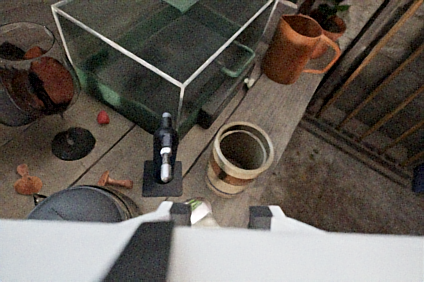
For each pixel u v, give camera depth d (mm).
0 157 451
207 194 489
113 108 537
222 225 463
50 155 470
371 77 1648
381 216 1530
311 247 68
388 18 1389
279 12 688
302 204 1470
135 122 528
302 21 638
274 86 683
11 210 411
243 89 655
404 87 1586
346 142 1712
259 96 653
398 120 1749
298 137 1726
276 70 664
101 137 508
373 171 1699
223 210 478
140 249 52
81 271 56
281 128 611
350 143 1700
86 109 535
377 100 1730
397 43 1446
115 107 529
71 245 66
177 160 514
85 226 77
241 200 496
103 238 70
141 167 491
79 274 55
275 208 122
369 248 68
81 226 77
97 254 62
